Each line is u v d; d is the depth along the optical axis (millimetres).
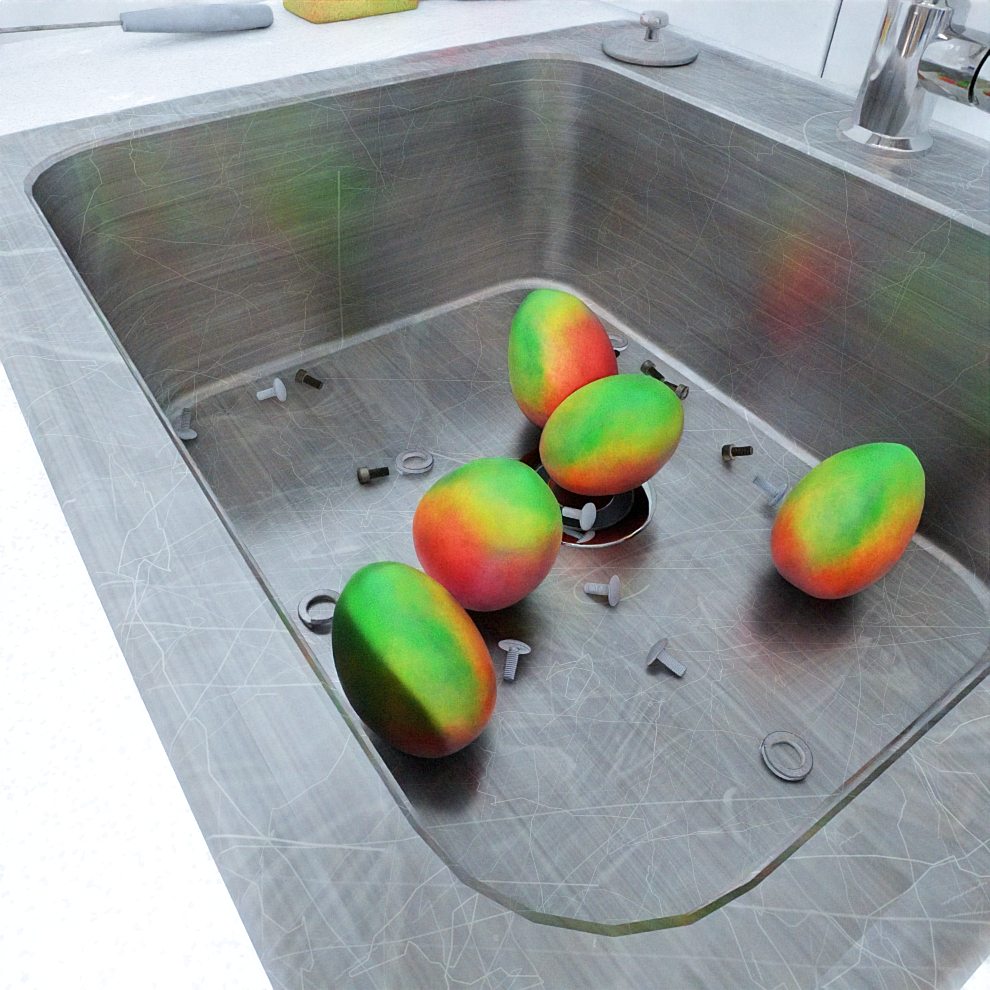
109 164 430
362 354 577
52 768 173
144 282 476
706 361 554
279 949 145
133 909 153
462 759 357
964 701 188
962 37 381
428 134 534
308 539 449
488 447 508
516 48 550
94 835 163
